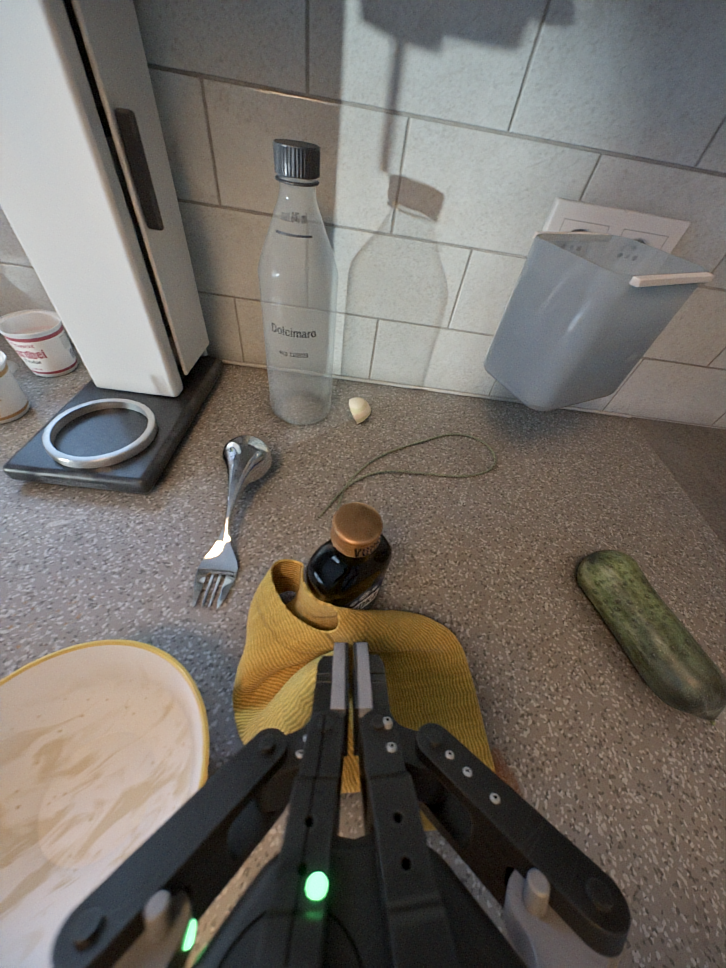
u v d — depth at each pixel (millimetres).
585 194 379
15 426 407
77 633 276
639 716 288
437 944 67
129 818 209
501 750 261
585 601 352
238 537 349
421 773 111
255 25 303
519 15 294
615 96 325
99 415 400
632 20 293
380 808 91
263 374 539
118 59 269
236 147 362
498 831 92
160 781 219
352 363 541
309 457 435
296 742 117
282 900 74
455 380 556
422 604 328
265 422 467
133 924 75
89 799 212
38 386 457
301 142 299
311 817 89
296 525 367
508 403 573
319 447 449
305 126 348
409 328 497
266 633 251
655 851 235
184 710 225
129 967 73
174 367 417
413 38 305
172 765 220
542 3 289
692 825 246
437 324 491
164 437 391
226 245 429
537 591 353
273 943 67
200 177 381
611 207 382
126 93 282
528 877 83
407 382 563
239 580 321
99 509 350
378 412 513
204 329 472
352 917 76
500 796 99
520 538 394
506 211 393
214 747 241
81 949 70
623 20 293
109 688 235
